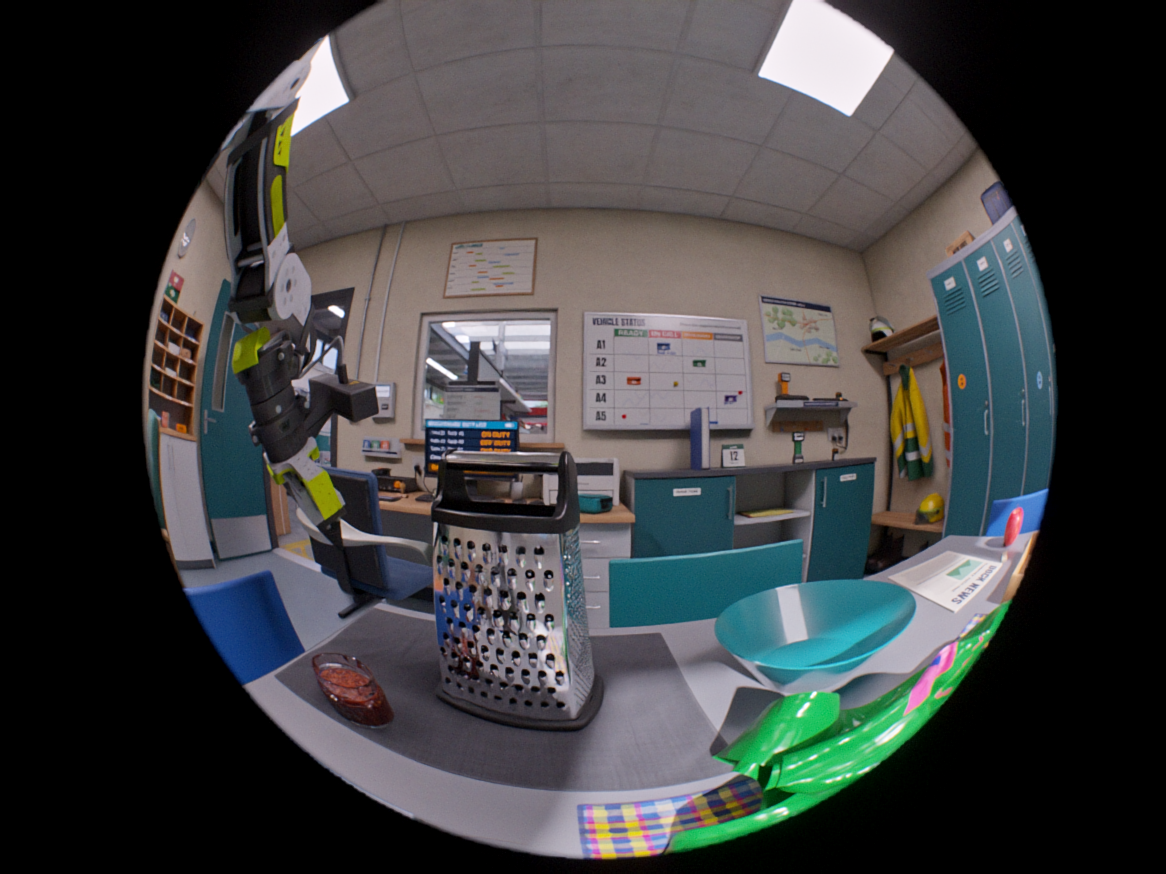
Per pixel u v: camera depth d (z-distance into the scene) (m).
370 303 2.398
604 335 2.436
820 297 2.591
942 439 1.791
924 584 0.377
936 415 1.879
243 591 0.214
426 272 2.446
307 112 0.848
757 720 0.174
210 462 1.355
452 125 1.564
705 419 2.051
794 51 0.796
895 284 2.277
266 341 0.222
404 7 0.354
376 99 1.123
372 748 0.120
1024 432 0.572
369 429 2.295
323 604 1.580
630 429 2.332
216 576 0.882
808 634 0.374
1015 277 0.487
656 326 2.461
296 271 0.233
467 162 1.937
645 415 2.389
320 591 1.756
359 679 0.203
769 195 2.217
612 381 2.403
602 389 2.394
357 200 2.042
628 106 1.538
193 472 0.999
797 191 2.094
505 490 2.305
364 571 1.128
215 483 1.388
